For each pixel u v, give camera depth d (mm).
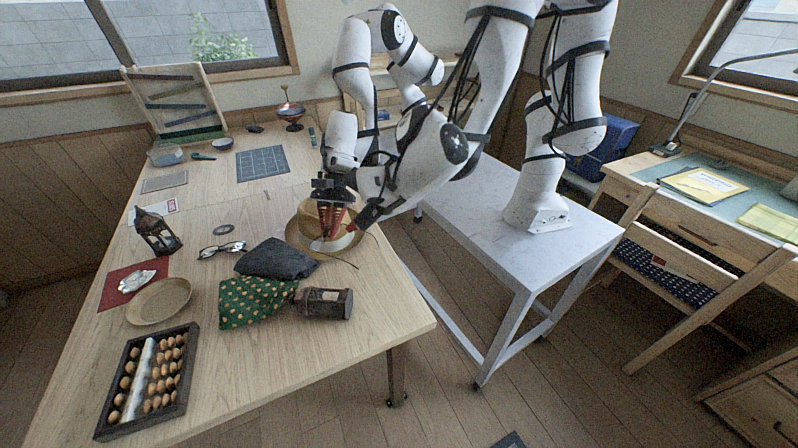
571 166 1675
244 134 1542
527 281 768
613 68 1628
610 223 945
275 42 1491
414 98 1216
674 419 1180
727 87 1245
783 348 1001
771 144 1184
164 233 948
